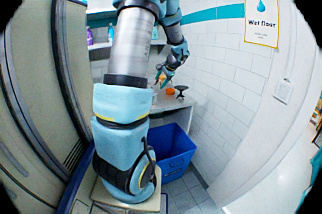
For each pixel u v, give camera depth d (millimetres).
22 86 102
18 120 86
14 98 76
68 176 187
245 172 550
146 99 180
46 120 167
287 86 280
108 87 148
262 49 354
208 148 917
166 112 1437
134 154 172
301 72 197
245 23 379
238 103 583
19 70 89
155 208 217
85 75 307
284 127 317
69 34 197
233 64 557
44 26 114
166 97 897
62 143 212
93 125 169
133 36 140
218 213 728
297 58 197
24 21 61
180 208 843
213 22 582
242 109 560
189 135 1201
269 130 404
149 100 190
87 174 238
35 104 137
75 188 177
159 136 1176
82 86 298
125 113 145
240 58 498
